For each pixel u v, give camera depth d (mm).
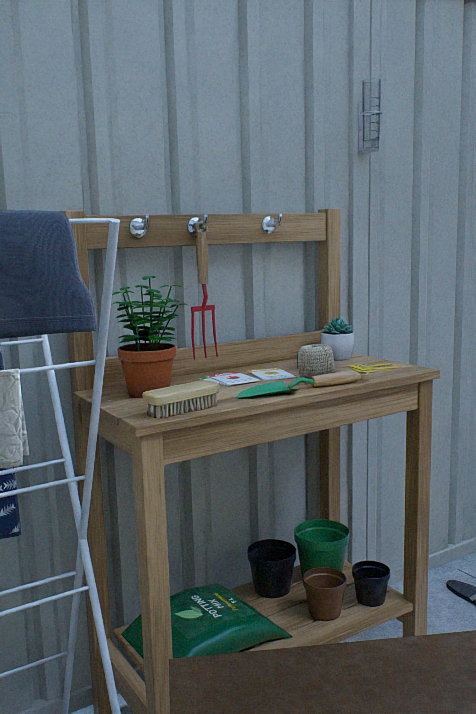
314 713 976
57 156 1413
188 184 1581
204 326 1562
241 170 1676
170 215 1507
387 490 2072
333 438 1842
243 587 1722
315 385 1400
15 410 956
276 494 1844
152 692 1269
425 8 1894
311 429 1387
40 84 1376
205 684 1044
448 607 2046
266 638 1473
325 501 1877
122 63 1460
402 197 1943
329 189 1802
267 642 1490
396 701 996
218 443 1271
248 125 1648
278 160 1704
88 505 1148
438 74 1954
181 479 1704
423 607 1642
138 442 1188
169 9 1507
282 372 1554
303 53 1727
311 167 1768
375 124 1854
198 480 1705
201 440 1251
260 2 1624
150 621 1239
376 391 1470
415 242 2010
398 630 1936
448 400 2165
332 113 1773
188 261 1608
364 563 1679
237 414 1266
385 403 1490
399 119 1898
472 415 2238
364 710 979
